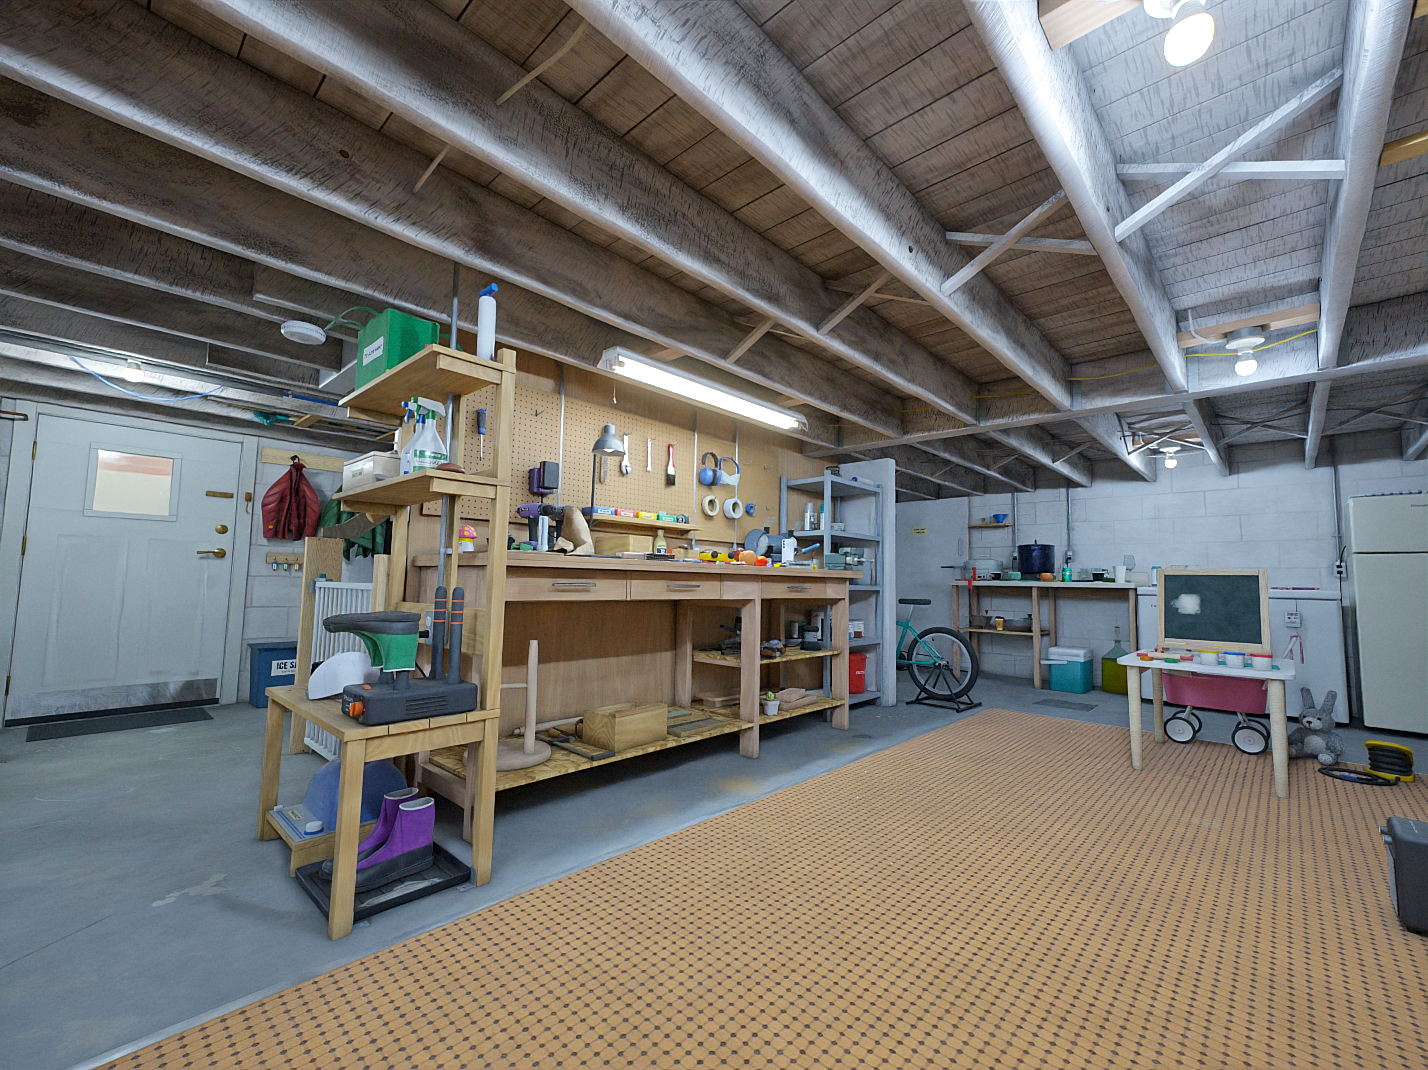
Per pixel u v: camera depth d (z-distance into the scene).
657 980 1.244
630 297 2.146
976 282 2.113
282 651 3.809
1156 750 3.125
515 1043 1.074
